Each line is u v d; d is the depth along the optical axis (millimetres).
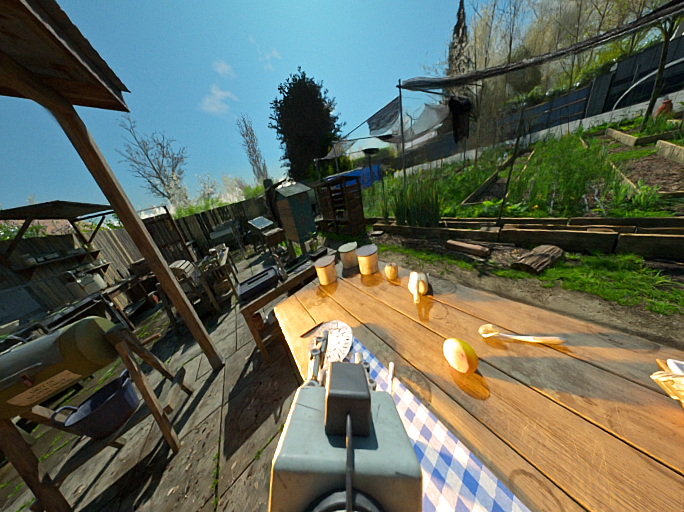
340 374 115
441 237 2965
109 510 1025
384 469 83
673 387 184
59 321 2591
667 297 1164
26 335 1826
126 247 4808
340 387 103
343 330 649
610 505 246
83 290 2813
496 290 1644
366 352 562
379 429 102
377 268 1019
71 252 3081
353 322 702
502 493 275
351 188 4034
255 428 1188
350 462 81
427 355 502
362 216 4427
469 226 2742
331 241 4684
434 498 289
